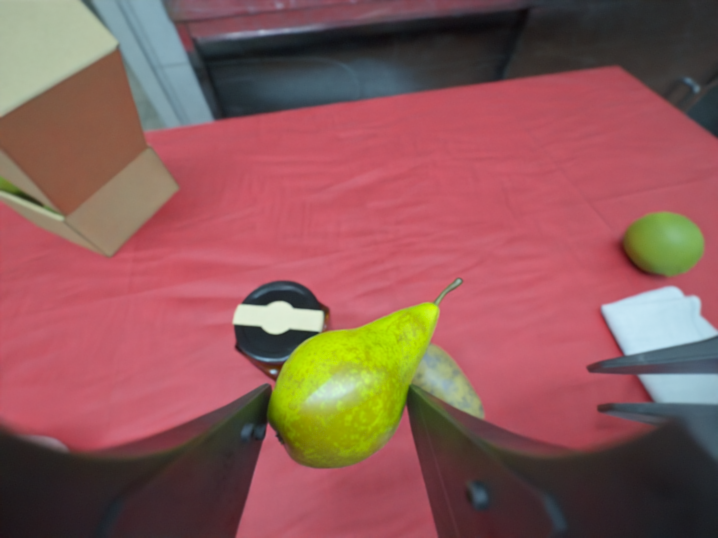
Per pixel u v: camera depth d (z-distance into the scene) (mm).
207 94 576
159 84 1102
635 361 112
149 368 289
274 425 116
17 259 354
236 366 290
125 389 279
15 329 309
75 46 221
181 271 345
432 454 102
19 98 200
